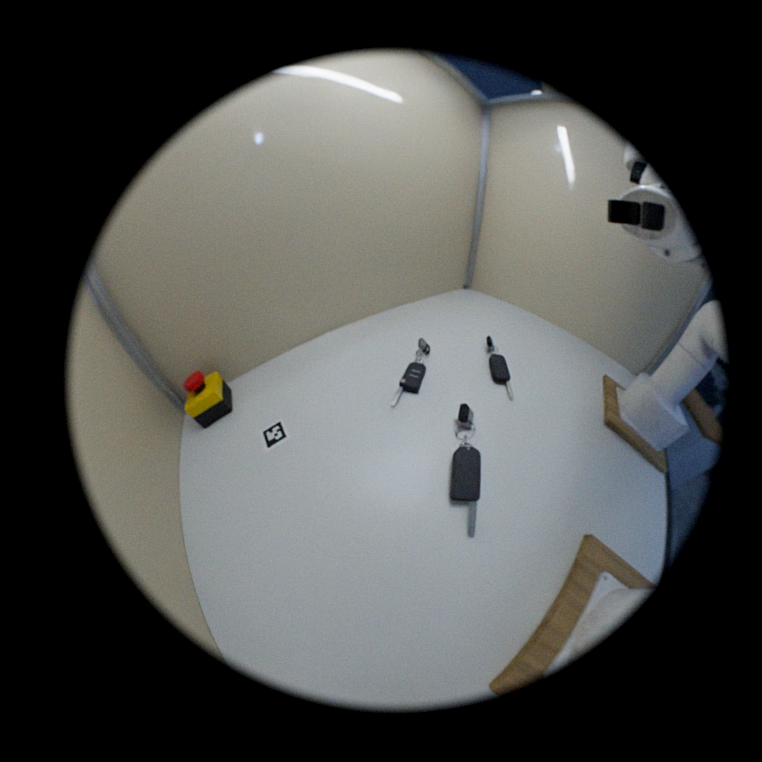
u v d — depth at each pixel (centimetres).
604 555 7.3
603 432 19.8
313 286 32.4
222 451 18.8
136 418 10.3
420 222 38.4
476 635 6.1
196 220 11.6
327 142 15.1
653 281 17.1
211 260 16.8
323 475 18.3
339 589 9.9
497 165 31.6
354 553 12.6
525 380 29.3
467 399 26.4
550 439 20.5
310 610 7.9
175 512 10.3
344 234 29.7
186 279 15.3
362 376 30.1
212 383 21.4
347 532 14.1
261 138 9.2
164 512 8.6
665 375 12.1
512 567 10.5
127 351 10.5
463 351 35.3
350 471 18.9
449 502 16.3
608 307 31.8
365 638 6.5
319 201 22.5
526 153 23.0
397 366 31.9
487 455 19.9
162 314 14.4
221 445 19.4
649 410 14.5
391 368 31.5
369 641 6.3
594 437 19.5
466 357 33.9
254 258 21.8
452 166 30.7
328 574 10.9
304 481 17.6
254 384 28.8
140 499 6.3
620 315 29.5
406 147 22.1
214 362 25.3
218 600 5.7
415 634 6.9
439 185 33.4
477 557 11.9
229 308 23.2
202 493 13.9
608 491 13.1
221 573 8.0
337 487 17.5
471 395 27.0
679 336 14.5
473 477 16.4
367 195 26.6
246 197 14.7
